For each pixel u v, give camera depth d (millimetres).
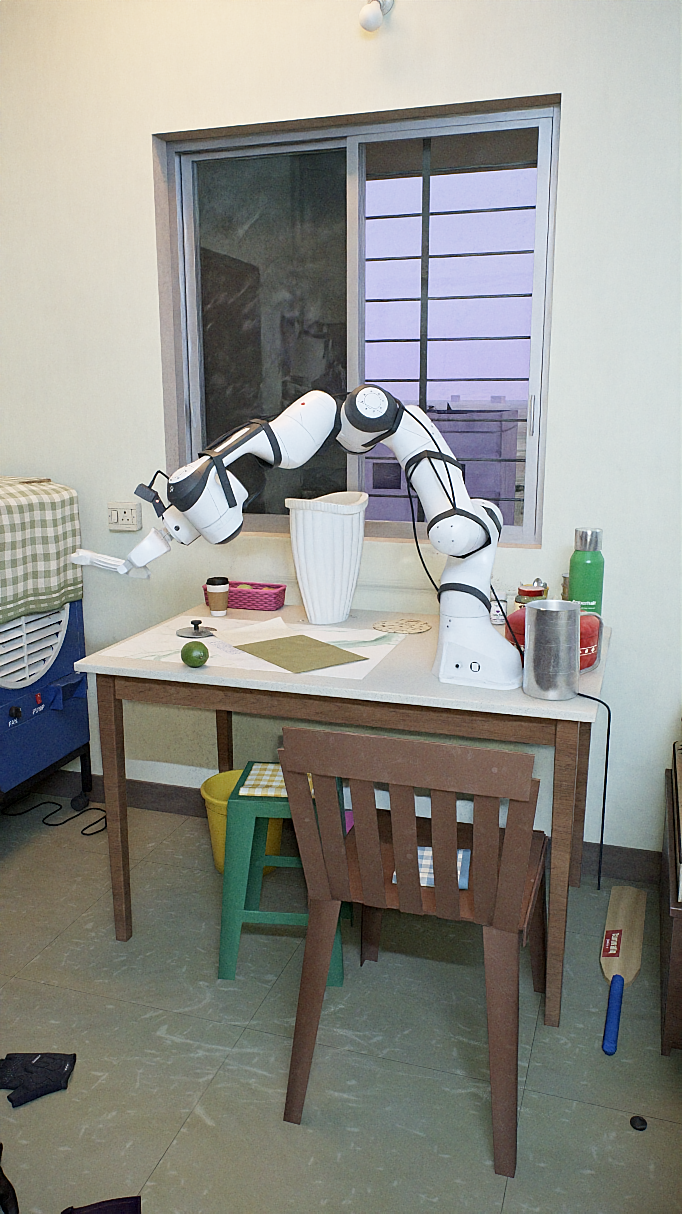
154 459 2894
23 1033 2054
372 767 1594
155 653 2289
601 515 2511
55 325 2903
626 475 2470
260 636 2443
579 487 2514
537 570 2596
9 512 2636
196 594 2947
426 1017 2102
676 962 1904
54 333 2910
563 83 2322
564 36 2300
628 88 2280
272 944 2384
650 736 2595
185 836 2974
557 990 2046
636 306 2377
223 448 1914
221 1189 1647
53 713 2920
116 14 2638
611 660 2584
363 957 2293
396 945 2378
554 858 1981
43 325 2916
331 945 1780
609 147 2320
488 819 1584
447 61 2395
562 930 2011
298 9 2482
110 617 3065
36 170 2814
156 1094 1872
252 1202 1620
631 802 2651
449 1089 1883
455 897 1687
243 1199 1626
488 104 2420
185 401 2920
